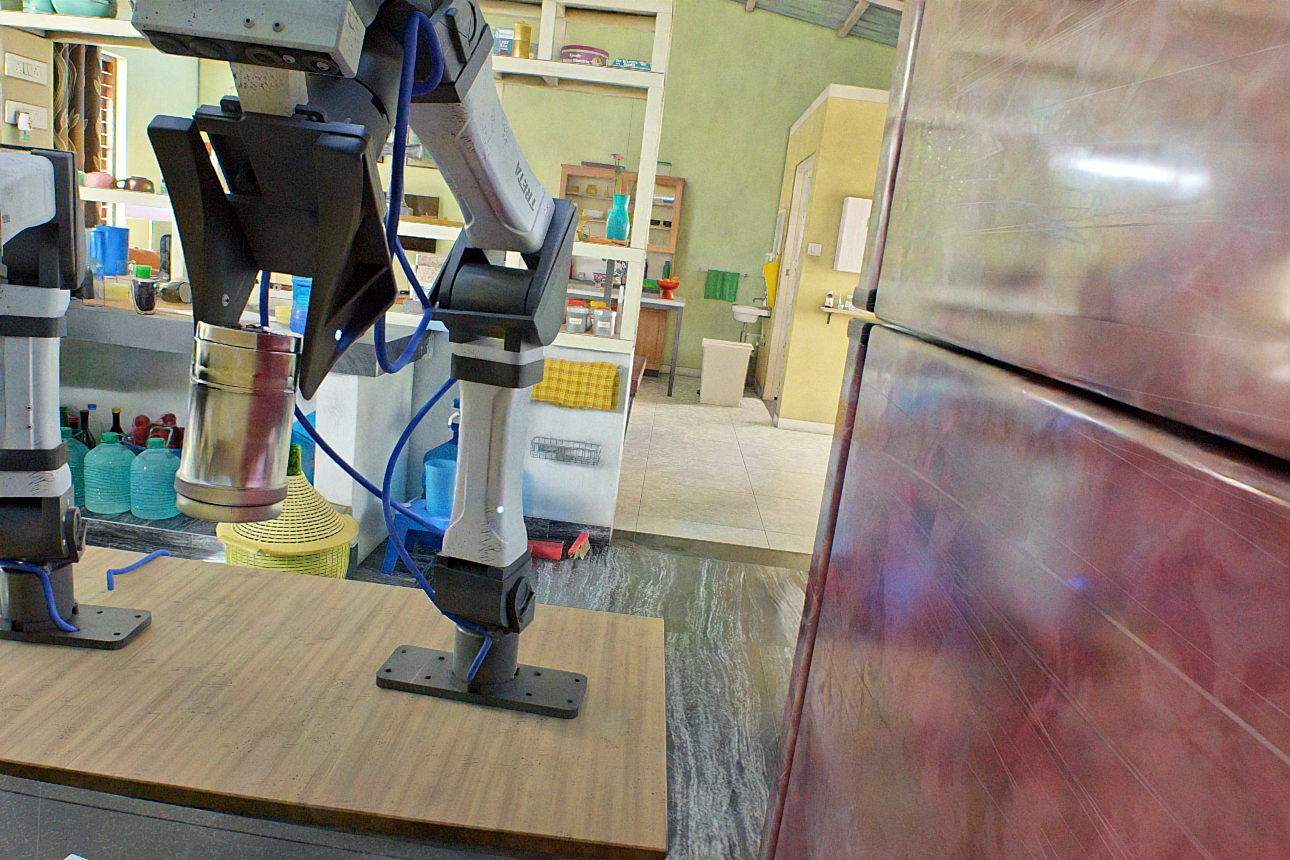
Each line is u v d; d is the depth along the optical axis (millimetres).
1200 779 171
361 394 2779
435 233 3178
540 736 737
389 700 763
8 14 3082
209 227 386
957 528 332
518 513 753
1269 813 151
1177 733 181
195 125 365
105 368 3399
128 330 2705
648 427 5815
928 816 321
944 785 310
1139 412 234
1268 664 157
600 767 703
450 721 742
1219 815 164
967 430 335
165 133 360
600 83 3279
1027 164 305
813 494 4602
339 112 413
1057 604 244
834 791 464
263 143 374
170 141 363
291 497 2478
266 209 409
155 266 4860
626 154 8061
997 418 306
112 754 636
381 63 445
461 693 775
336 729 709
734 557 3482
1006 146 328
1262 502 165
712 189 8089
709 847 1741
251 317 2931
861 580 467
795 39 7765
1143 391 213
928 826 319
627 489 4273
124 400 3424
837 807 453
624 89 3280
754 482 4704
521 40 3057
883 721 394
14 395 723
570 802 653
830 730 492
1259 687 158
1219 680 170
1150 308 214
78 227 732
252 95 365
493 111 578
